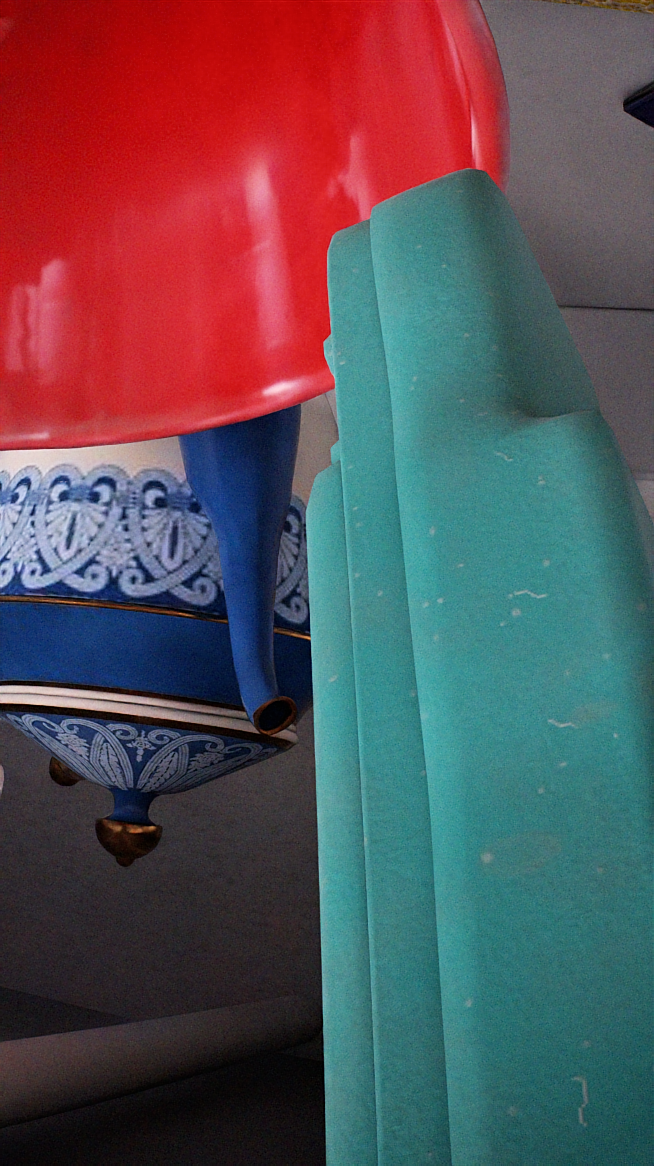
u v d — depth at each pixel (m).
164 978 0.550
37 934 0.575
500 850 0.053
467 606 0.061
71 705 0.386
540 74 0.402
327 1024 0.054
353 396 0.074
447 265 0.076
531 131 0.435
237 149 0.282
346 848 0.058
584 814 0.052
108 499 0.384
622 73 0.391
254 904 0.547
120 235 0.309
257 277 0.277
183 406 0.292
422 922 0.053
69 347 0.315
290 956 0.535
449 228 0.078
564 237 0.502
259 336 0.276
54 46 0.318
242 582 0.348
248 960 0.540
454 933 0.051
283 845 0.550
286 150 0.268
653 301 0.539
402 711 0.060
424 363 0.073
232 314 0.283
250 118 0.278
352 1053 0.052
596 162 0.445
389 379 0.073
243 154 0.281
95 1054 0.329
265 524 0.357
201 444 0.372
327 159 0.254
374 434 0.072
